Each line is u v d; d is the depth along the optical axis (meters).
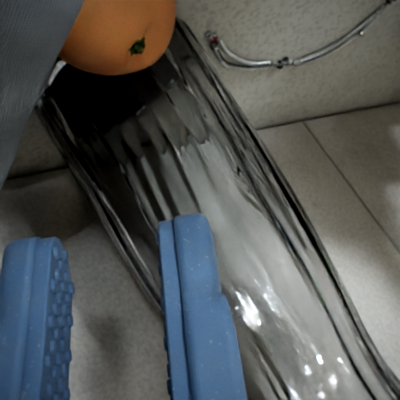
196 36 0.300
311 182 0.415
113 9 0.188
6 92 0.156
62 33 0.149
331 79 0.424
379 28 0.398
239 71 0.349
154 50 0.206
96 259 0.307
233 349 0.105
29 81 0.158
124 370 0.279
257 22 0.317
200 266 0.118
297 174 0.414
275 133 0.430
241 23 0.311
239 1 0.294
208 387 0.100
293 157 0.423
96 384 0.269
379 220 0.424
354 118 0.486
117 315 0.293
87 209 0.322
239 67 0.341
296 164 0.420
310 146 0.439
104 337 0.284
